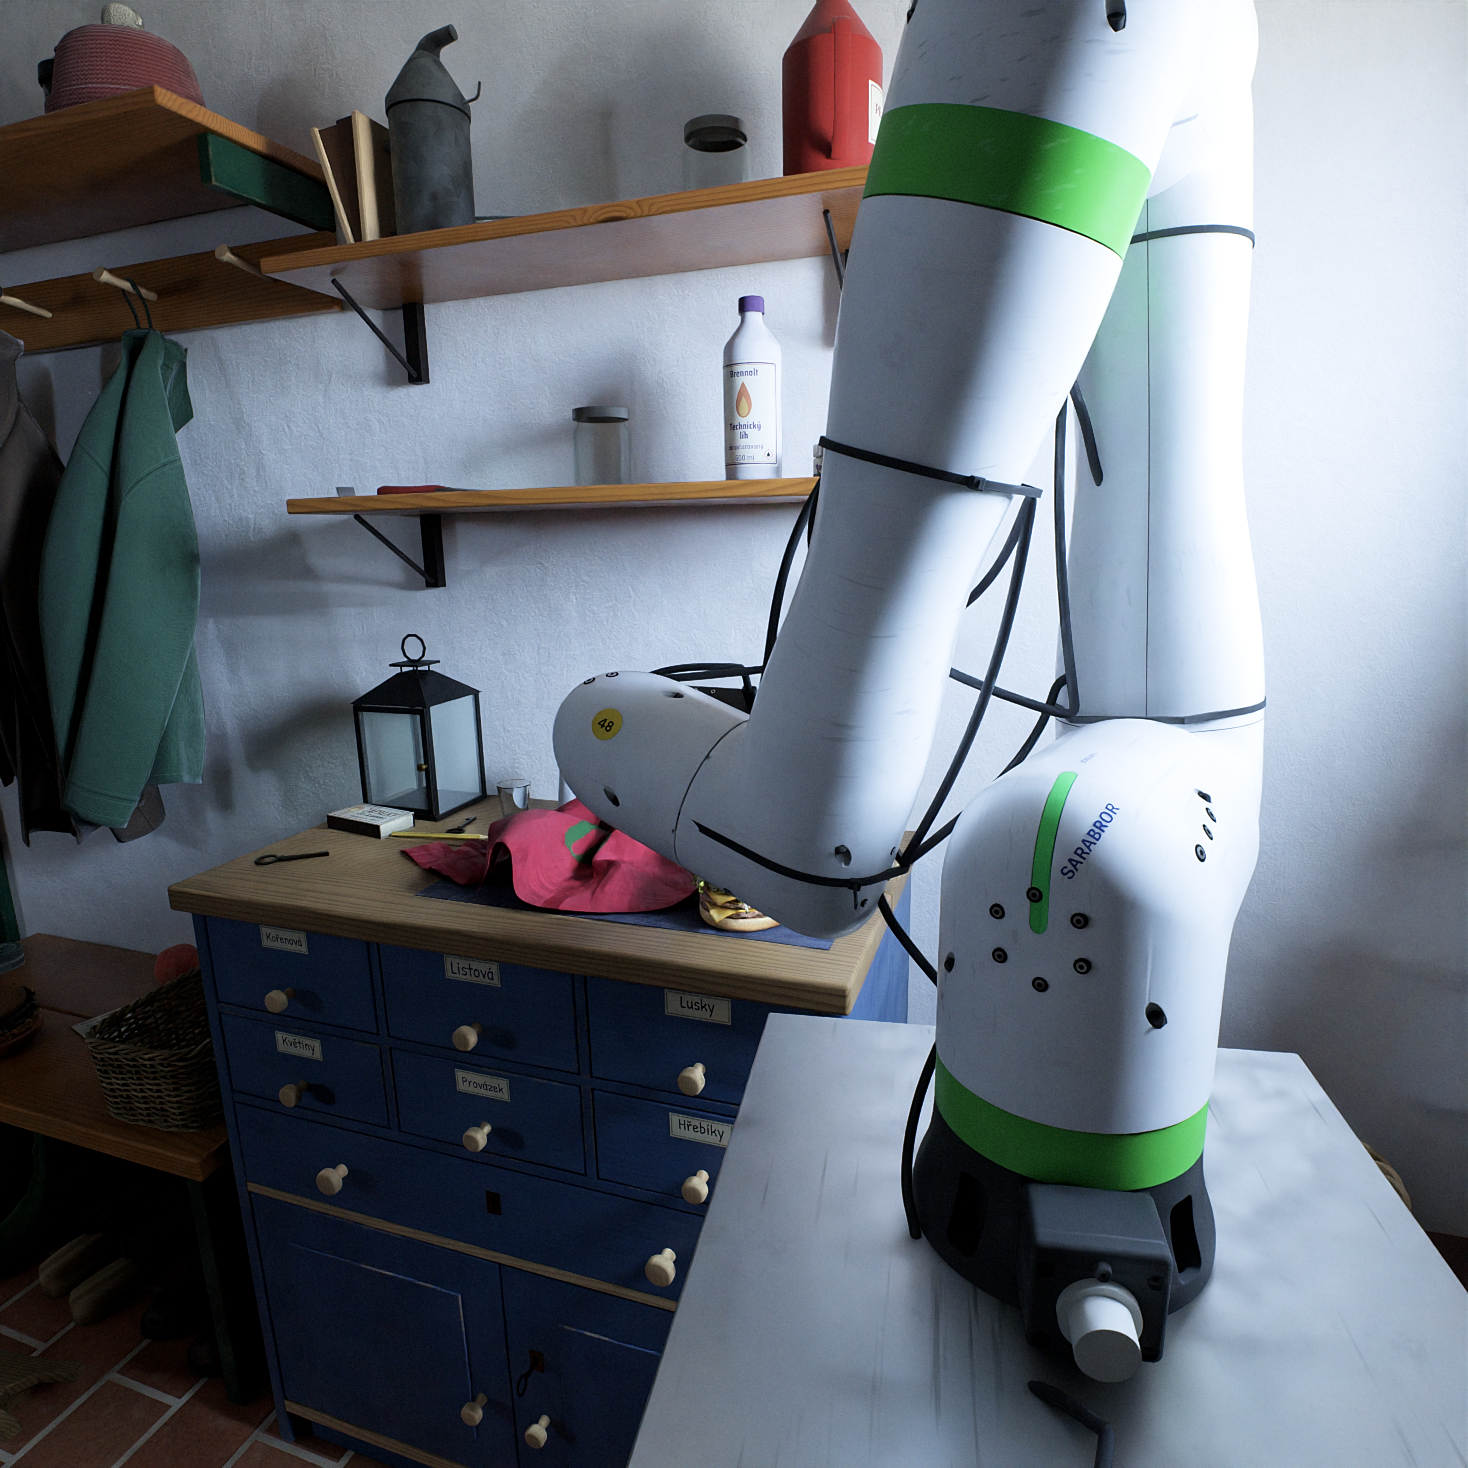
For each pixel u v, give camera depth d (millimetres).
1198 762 477
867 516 434
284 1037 1107
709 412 1226
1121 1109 405
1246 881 464
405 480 1402
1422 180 928
